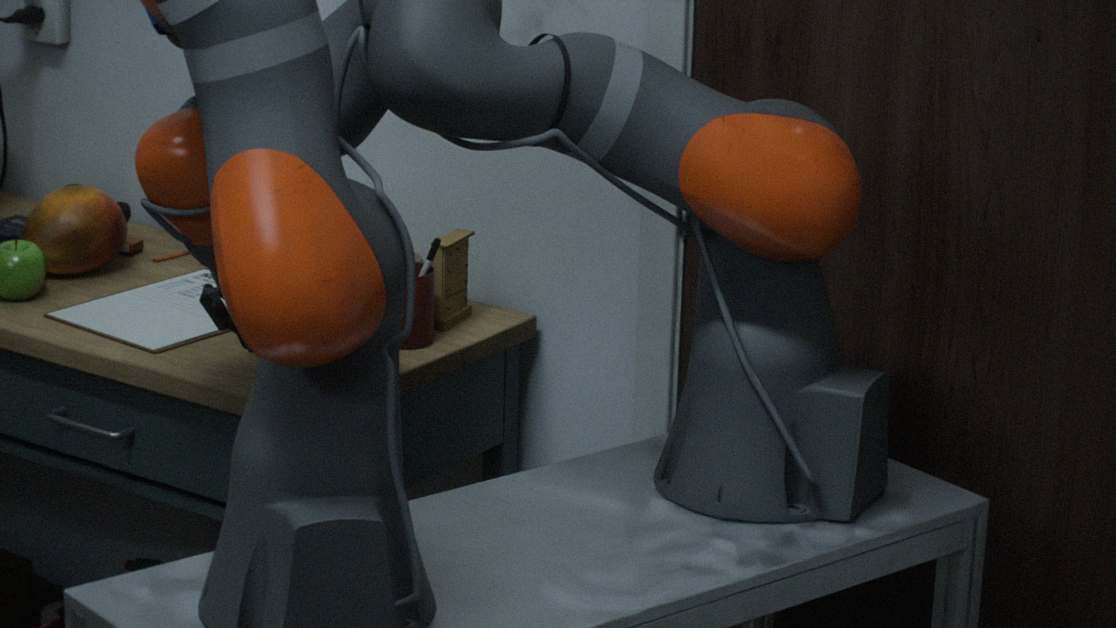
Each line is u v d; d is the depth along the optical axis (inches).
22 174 157.79
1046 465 123.71
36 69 155.04
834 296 128.12
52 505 163.24
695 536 113.33
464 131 109.01
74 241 139.86
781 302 115.47
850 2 123.79
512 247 138.30
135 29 149.77
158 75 149.59
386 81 107.80
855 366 128.38
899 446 128.04
